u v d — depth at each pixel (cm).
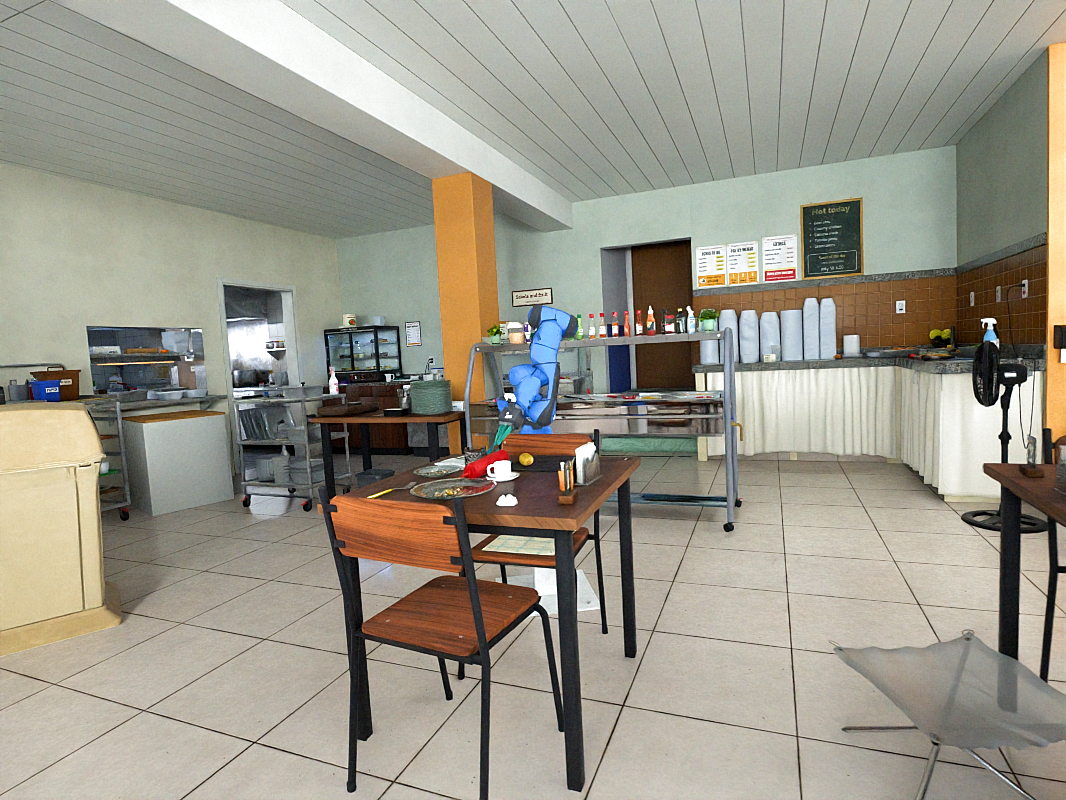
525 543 213.0
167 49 245.0
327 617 262.4
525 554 201.6
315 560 340.0
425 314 739.8
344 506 144.9
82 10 214.7
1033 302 372.6
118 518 463.2
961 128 475.5
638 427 364.2
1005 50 344.3
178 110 367.5
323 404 728.8
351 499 143.0
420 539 136.0
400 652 227.6
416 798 150.8
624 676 202.6
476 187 440.0
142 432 462.1
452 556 132.8
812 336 560.3
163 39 237.3
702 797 146.0
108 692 208.4
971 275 486.3
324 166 489.2
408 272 743.6
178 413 520.0
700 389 565.0
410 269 742.0
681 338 363.3
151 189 522.5
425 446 670.9
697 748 164.0
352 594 171.3
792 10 292.6
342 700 196.9
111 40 285.4
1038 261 364.0
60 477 251.3
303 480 460.9
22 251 448.4
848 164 550.5
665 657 213.5
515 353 626.9
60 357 471.9
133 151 430.4
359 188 557.0
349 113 320.0
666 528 365.1
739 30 309.3
